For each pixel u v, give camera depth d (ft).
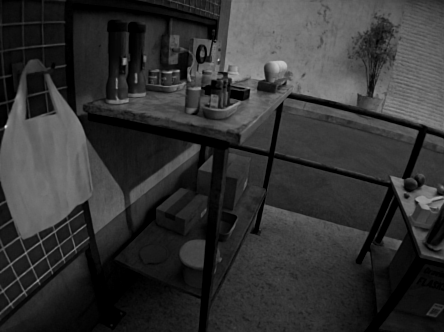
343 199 6.916
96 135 2.529
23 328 1.952
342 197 7.008
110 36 1.825
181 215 3.454
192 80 3.475
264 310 3.726
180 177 4.727
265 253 4.855
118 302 3.550
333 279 4.354
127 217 3.421
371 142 12.132
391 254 4.325
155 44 3.010
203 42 3.569
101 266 2.862
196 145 5.051
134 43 2.106
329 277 4.394
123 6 2.167
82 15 1.901
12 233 1.648
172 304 3.670
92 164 2.576
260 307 3.772
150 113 1.885
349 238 5.421
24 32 1.355
